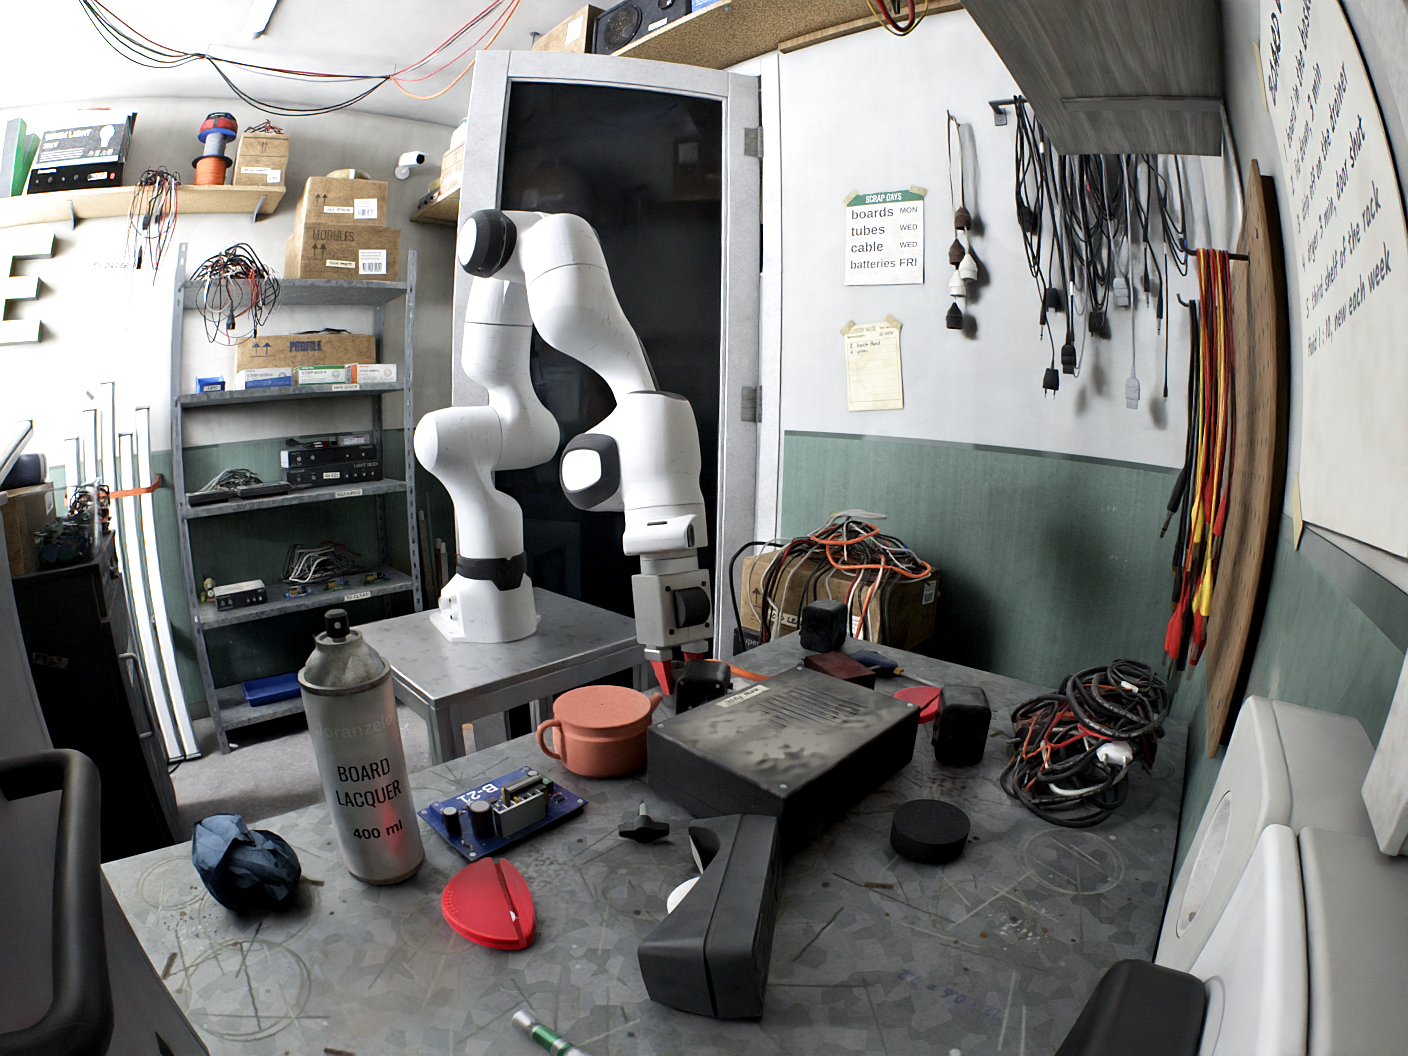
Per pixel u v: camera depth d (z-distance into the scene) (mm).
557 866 437
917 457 1399
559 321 742
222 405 2052
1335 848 66
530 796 477
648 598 689
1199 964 87
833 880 423
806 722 535
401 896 382
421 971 317
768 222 1551
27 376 1384
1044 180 982
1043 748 507
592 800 528
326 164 2100
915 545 1438
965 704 562
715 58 1474
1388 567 105
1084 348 1084
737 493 1728
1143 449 1035
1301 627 198
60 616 884
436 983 309
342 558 2484
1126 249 967
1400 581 95
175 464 1670
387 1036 261
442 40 1683
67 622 898
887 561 1208
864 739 507
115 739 994
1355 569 133
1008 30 363
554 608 1237
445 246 2627
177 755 1778
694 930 304
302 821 448
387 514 2699
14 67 746
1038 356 1158
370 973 306
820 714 555
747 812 456
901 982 318
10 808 94
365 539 2638
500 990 312
